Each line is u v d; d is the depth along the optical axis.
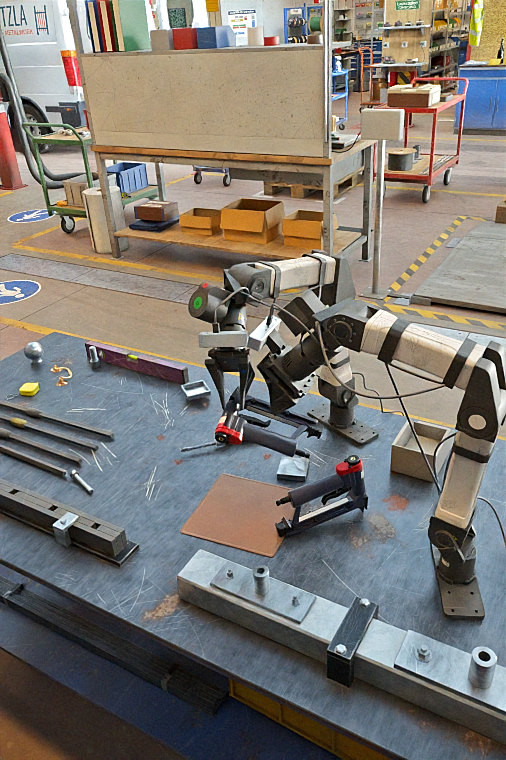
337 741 1.452
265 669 1.049
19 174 7.805
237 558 1.266
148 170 8.281
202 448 1.592
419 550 1.257
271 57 3.833
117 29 4.316
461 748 0.921
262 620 1.081
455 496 1.081
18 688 1.914
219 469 1.515
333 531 1.315
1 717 1.837
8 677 1.948
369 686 1.013
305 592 1.097
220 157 4.323
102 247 5.402
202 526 1.348
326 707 0.986
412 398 3.183
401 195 6.516
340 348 1.100
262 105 4.003
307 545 1.285
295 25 11.721
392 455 1.450
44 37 8.741
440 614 1.123
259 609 1.081
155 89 4.338
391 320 1.023
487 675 0.909
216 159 4.369
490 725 0.915
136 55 4.291
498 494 1.384
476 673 0.914
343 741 1.438
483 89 8.756
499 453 1.508
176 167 8.345
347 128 10.217
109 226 5.152
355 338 1.033
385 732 0.947
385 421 1.650
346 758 1.452
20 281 4.954
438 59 12.849
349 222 5.811
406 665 0.963
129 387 1.876
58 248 5.630
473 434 0.983
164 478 1.498
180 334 3.972
